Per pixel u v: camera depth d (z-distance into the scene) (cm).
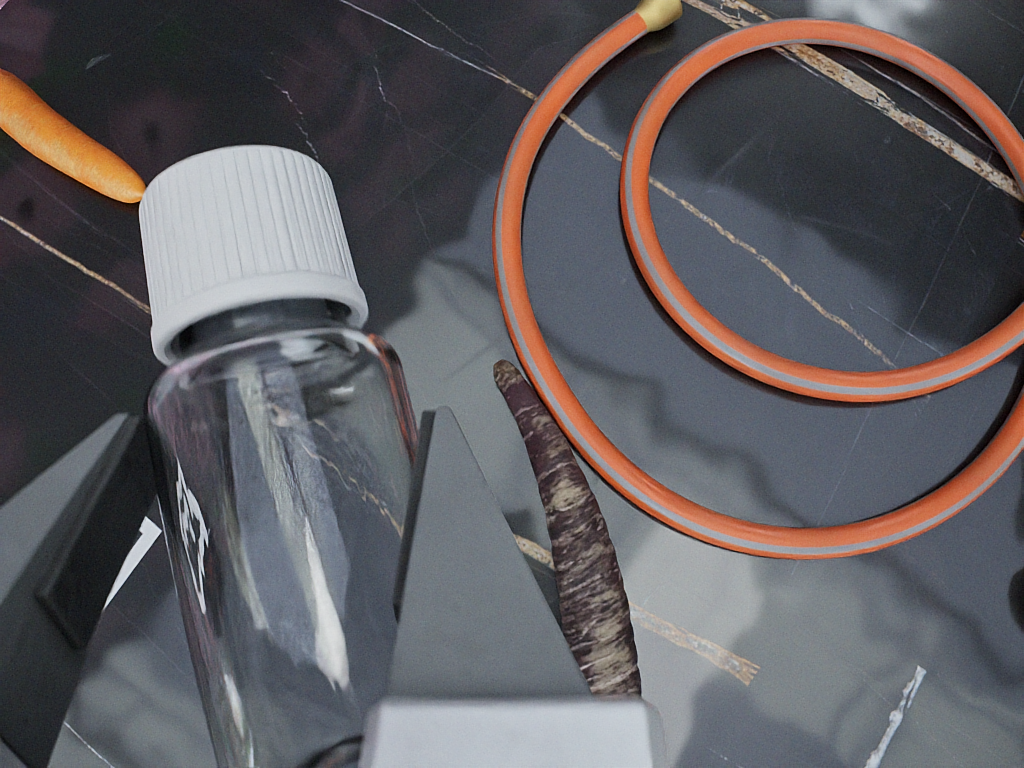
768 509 40.8
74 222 48.2
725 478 41.4
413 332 44.6
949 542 39.6
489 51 48.7
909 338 42.4
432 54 49.0
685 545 40.7
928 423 41.2
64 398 45.3
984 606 38.7
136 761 40.0
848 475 40.9
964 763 36.9
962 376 40.0
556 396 41.4
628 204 43.9
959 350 40.4
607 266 44.7
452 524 8.8
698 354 43.1
